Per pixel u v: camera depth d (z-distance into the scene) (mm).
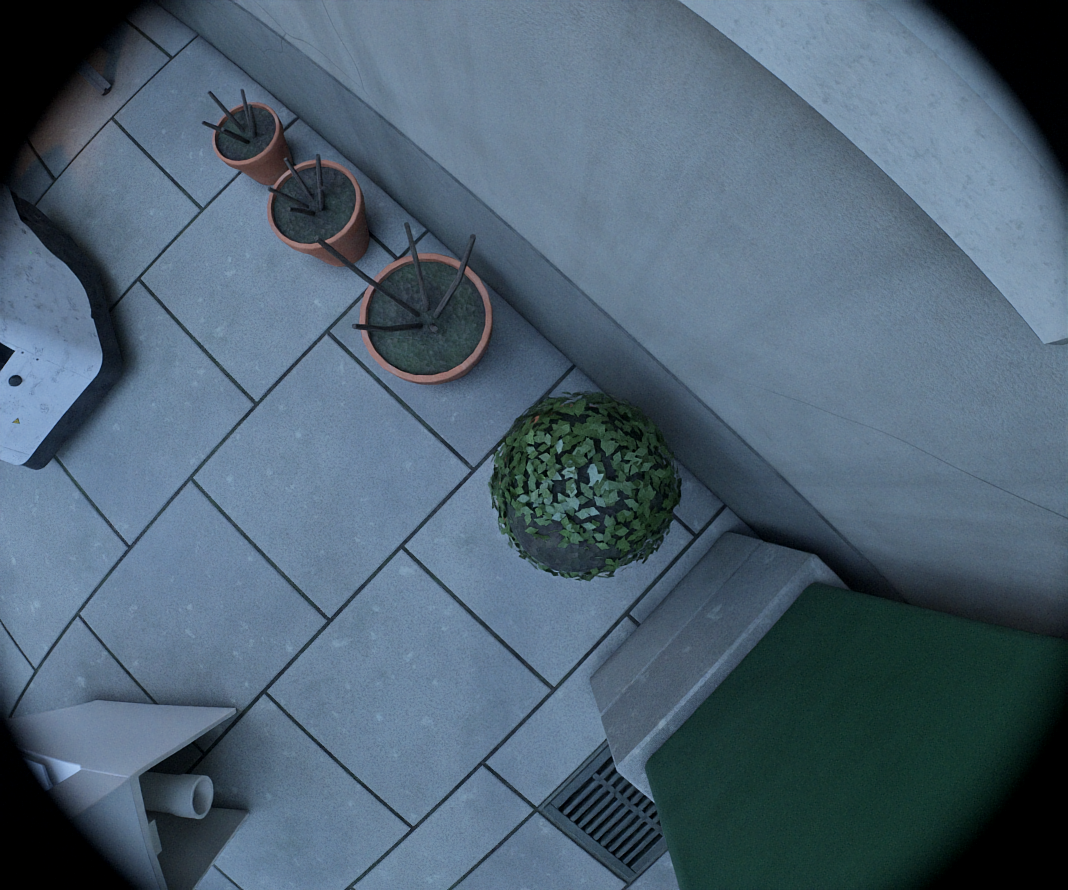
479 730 1197
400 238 1264
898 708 488
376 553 1218
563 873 1178
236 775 1181
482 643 1210
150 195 1264
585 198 592
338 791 1183
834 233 359
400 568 1217
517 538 769
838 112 224
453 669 1205
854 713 534
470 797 1187
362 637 1206
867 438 541
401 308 1022
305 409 1236
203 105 1281
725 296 540
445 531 1224
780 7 201
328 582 1213
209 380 1237
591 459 723
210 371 1238
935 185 215
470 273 1016
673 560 1230
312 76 920
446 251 1263
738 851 508
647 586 1223
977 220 211
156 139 1274
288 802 1179
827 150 306
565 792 1191
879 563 787
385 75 702
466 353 1018
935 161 205
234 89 1284
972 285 298
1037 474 369
